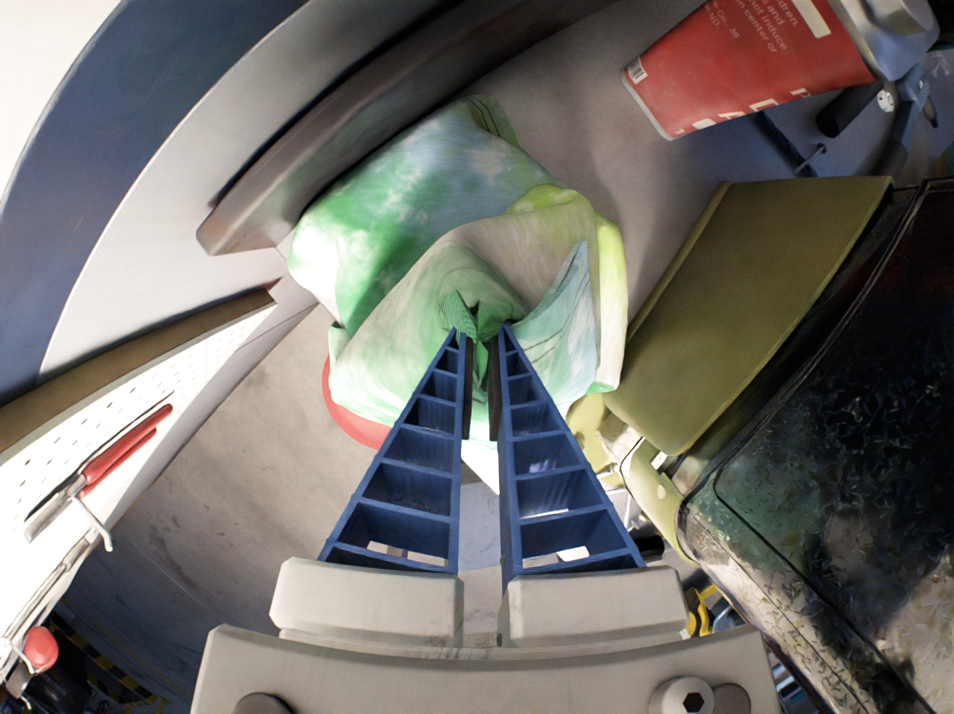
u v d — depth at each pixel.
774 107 0.220
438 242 0.169
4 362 0.089
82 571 1.515
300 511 1.370
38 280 0.087
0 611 0.144
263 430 1.262
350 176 0.203
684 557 0.177
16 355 0.096
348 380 0.205
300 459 1.302
